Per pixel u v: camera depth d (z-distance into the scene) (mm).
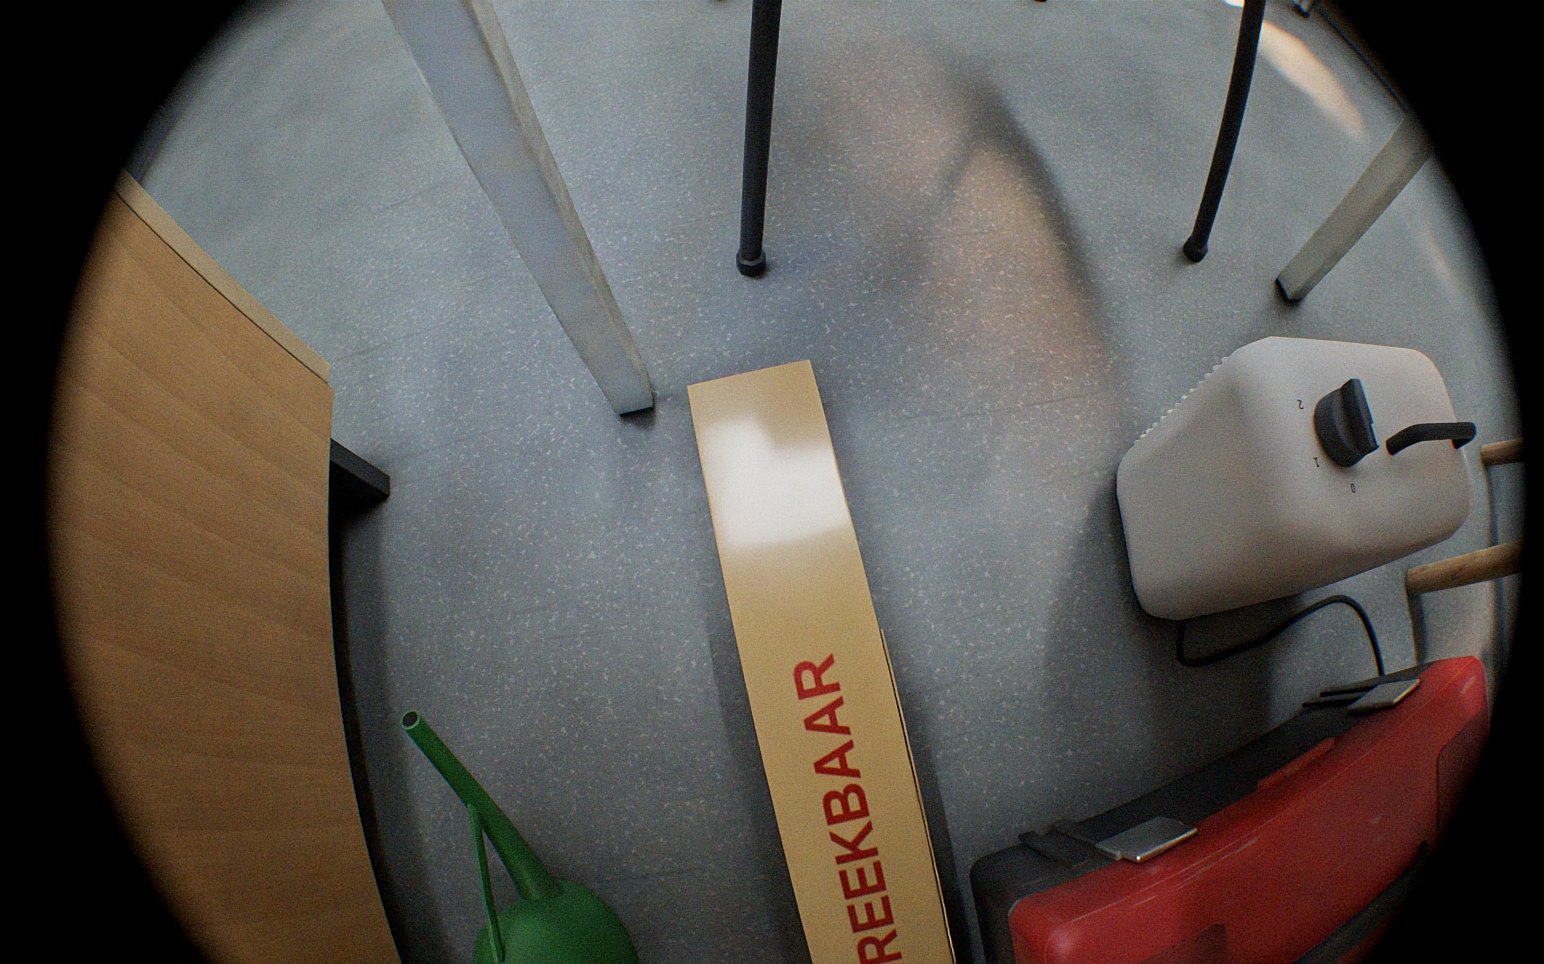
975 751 424
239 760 239
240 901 194
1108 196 556
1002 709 431
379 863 403
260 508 313
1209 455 316
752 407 448
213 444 272
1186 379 498
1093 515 467
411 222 577
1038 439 485
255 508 308
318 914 250
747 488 432
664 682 444
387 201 591
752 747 430
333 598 466
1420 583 412
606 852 410
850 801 375
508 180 251
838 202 554
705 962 385
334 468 418
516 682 446
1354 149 611
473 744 433
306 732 308
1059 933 236
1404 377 256
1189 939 221
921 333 513
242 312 307
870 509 474
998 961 322
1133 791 407
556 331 526
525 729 436
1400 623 423
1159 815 334
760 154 427
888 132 581
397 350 530
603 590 464
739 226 549
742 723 435
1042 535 465
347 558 476
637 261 542
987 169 565
